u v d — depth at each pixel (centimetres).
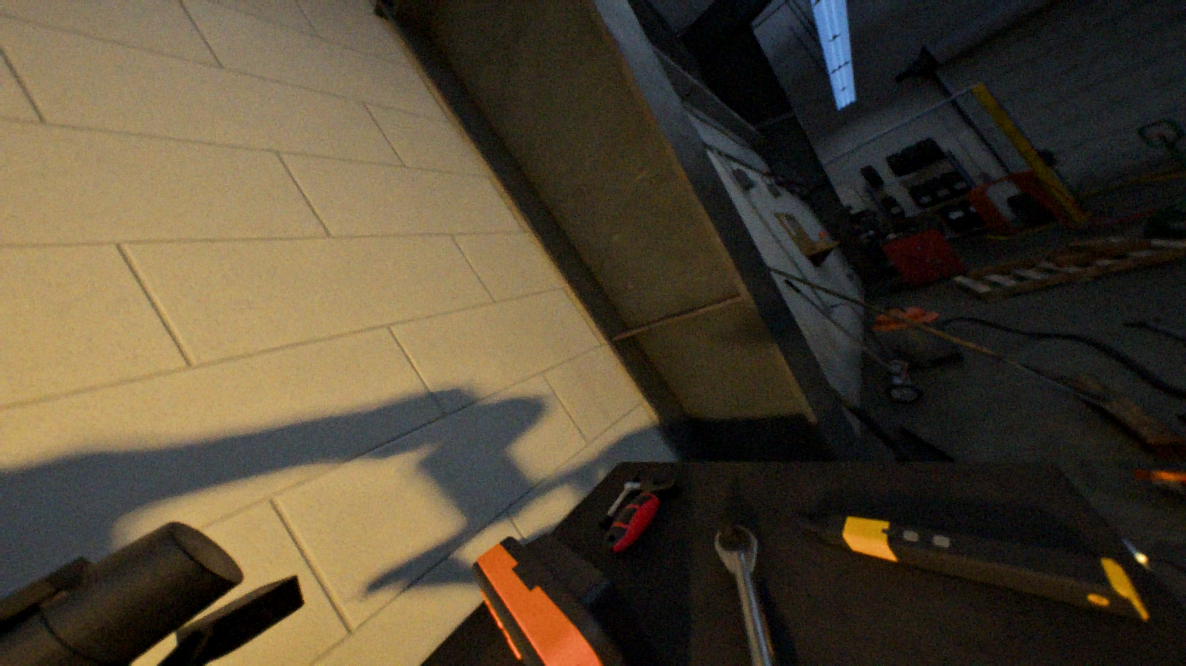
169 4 53.2
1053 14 591.8
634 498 44.0
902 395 187.3
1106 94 589.2
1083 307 220.0
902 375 204.7
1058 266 279.5
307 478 38.2
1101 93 591.3
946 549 21.5
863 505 29.4
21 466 27.9
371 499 40.8
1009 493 25.5
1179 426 113.8
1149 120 574.4
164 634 16.3
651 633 25.1
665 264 71.8
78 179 37.7
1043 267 297.2
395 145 68.8
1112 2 556.7
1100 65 582.7
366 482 41.3
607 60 63.8
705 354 73.8
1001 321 244.8
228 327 39.9
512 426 56.6
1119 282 236.3
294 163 54.0
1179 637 15.6
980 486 27.0
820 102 824.5
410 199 65.0
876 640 19.6
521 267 75.4
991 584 20.3
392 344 50.6
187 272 39.9
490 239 73.4
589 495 49.2
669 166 64.0
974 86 465.5
